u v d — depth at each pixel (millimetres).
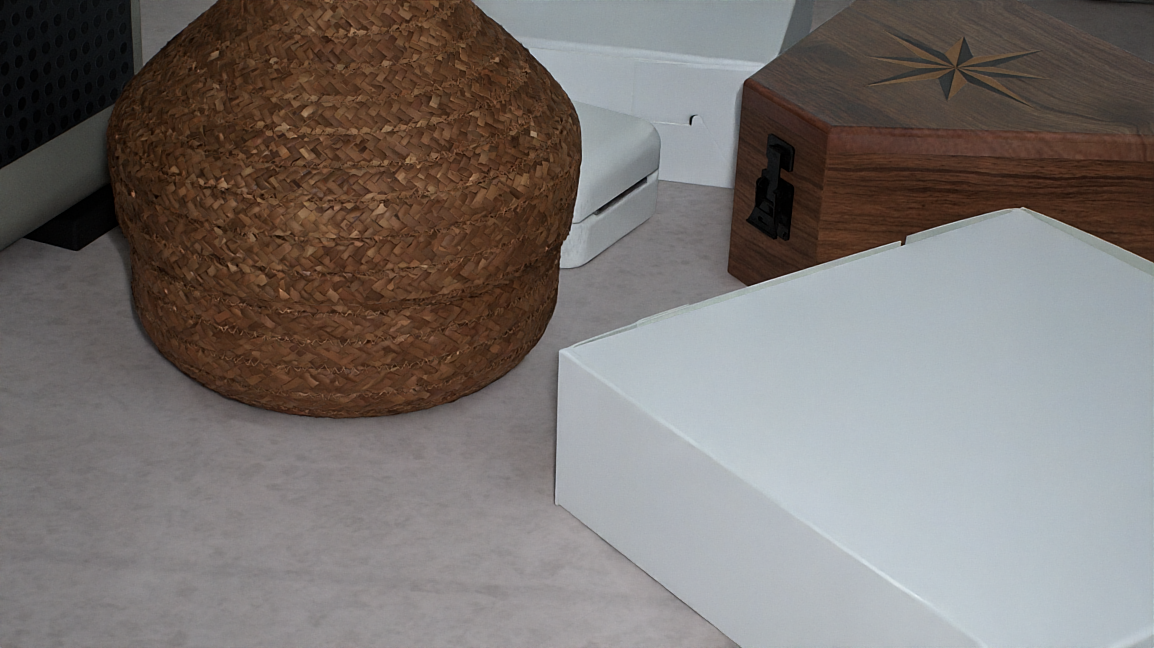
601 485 621
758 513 564
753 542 569
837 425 590
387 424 680
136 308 697
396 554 618
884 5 815
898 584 527
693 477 584
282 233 632
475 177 643
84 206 777
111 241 781
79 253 772
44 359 706
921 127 715
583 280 771
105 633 581
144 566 608
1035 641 508
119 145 664
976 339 636
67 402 683
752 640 581
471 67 658
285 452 663
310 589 602
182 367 681
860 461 574
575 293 762
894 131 713
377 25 646
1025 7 819
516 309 678
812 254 734
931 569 532
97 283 753
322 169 632
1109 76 762
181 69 661
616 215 788
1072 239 698
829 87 742
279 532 626
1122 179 722
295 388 661
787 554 559
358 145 634
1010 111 730
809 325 639
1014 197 724
